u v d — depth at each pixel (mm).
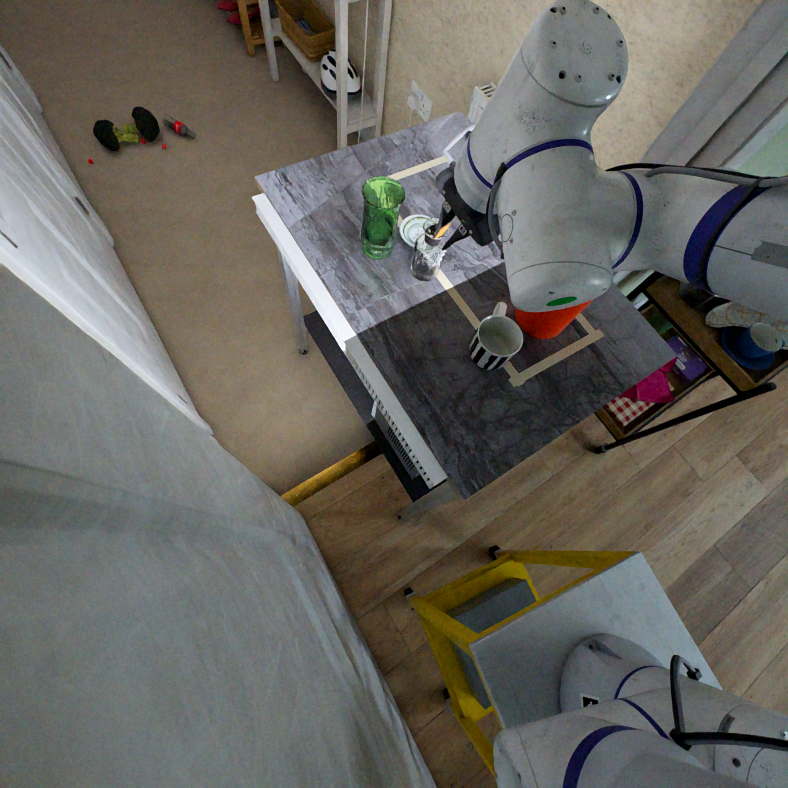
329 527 1472
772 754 427
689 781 310
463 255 912
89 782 97
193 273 1788
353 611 1382
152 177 1953
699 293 1141
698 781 306
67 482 143
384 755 528
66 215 1224
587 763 381
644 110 1032
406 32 1598
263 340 1711
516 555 1270
